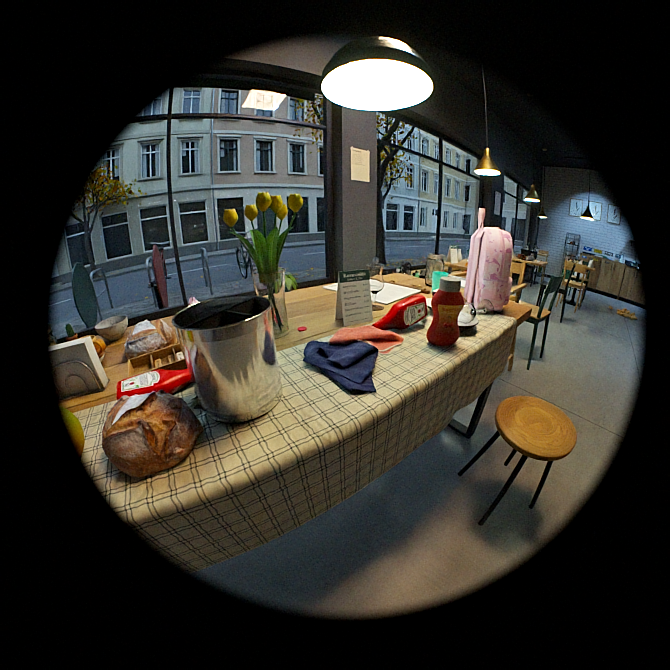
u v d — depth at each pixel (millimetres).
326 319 823
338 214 2083
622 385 1382
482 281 842
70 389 370
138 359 510
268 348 387
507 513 761
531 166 4447
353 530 783
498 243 776
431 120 2247
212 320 363
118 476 240
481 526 735
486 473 976
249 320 334
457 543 688
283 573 605
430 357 583
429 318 825
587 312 3149
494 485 906
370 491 953
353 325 775
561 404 1338
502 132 3247
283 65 1242
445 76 2118
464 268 1983
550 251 5684
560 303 3563
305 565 642
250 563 624
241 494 284
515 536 655
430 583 557
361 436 402
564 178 4662
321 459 360
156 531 213
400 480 999
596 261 4344
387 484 983
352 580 593
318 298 1051
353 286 757
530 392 1504
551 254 5683
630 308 3495
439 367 534
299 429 375
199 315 422
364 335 638
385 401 438
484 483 927
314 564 648
